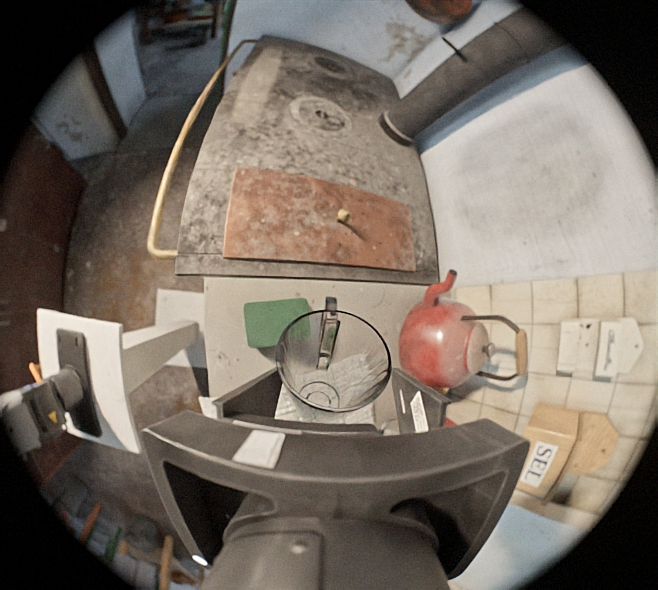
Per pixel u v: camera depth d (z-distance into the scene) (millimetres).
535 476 136
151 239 261
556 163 182
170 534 547
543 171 218
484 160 353
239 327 282
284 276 345
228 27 259
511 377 256
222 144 294
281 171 345
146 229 813
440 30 237
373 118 465
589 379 144
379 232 428
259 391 87
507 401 314
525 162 252
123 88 365
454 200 469
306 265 361
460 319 313
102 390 160
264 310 268
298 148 361
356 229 403
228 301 276
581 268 181
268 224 328
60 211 372
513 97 200
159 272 856
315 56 394
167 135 813
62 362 118
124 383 185
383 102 499
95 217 630
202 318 947
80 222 569
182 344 672
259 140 325
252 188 316
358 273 406
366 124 450
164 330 533
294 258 346
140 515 475
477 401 390
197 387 916
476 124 336
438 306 353
